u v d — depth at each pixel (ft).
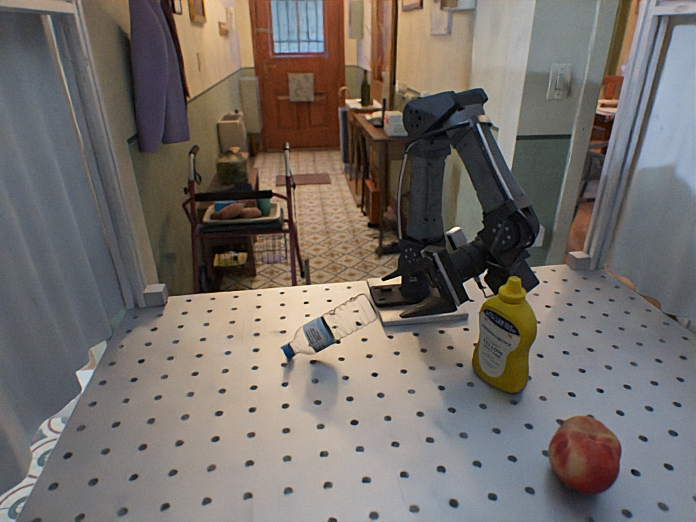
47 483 1.913
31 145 2.219
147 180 5.939
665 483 1.894
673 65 2.905
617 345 2.756
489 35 5.874
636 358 2.642
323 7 17.180
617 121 3.191
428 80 8.687
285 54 17.758
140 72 5.319
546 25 4.834
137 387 2.452
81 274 2.604
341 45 17.803
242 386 2.459
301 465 2.002
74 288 2.583
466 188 7.070
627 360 2.627
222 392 2.456
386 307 3.086
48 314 2.175
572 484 1.790
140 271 3.136
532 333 2.218
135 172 5.514
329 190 14.338
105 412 2.286
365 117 10.588
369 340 2.825
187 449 2.080
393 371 2.563
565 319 3.015
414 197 2.824
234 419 2.246
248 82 16.369
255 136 19.027
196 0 9.567
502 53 5.545
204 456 2.046
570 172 5.591
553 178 5.664
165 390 2.431
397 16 10.837
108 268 2.971
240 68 17.258
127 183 5.235
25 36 2.216
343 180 15.315
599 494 1.856
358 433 2.164
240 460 2.026
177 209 7.315
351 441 2.121
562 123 5.354
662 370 2.544
